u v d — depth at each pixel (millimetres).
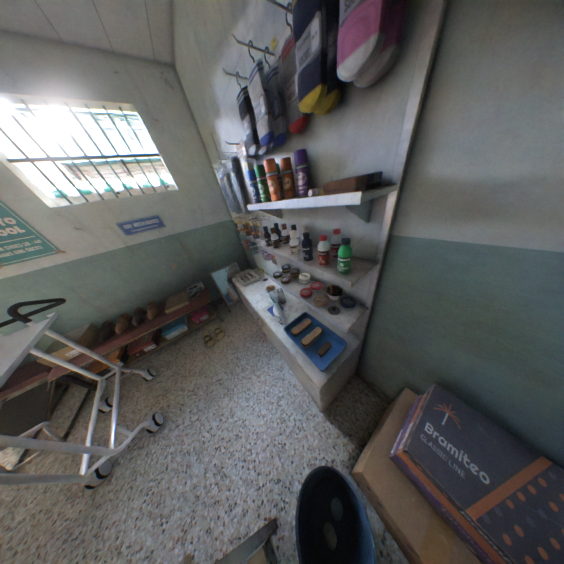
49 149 3760
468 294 379
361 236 522
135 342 1481
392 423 583
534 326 316
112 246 1317
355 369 1020
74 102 993
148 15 843
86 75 964
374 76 291
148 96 1138
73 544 700
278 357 1314
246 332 1627
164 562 625
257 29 481
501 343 371
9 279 1071
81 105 1028
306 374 723
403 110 312
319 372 702
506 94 233
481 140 267
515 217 275
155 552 647
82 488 848
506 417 437
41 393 1102
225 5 557
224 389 1166
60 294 1240
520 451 354
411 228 411
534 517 290
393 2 239
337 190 360
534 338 324
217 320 1881
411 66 279
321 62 306
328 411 945
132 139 4484
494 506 305
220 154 1182
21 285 1111
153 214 1400
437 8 233
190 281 1823
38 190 1048
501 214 286
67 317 1313
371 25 231
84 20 810
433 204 355
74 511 783
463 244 345
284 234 822
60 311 1276
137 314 1426
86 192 3778
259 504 703
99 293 1379
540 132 226
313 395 826
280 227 950
